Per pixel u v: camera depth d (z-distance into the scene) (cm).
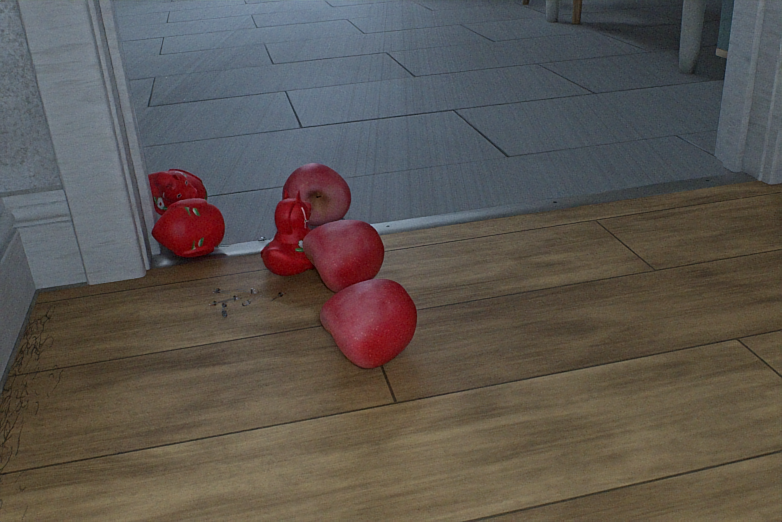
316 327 80.5
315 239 83.2
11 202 87.1
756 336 74.3
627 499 56.2
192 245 94.3
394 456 62.0
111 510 58.1
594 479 58.3
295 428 65.8
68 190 86.8
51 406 70.5
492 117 145.3
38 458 64.0
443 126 142.2
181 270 94.3
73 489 60.4
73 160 85.5
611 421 64.3
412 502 57.3
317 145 136.0
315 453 62.8
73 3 78.7
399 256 94.4
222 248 98.8
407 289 86.8
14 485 61.1
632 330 76.6
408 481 59.3
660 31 210.9
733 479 57.3
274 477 60.5
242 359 75.9
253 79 185.0
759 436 61.4
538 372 71.1
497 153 127.0
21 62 81.7
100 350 78.8
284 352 76.6
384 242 98.3
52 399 71.5
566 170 117.9
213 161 131.2
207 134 145.9
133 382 73.3
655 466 59.1
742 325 76.2
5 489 60.7
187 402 70.0
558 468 59.6
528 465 60.1
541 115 144.8
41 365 76.8
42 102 82.4
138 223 92.1
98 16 82.7
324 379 72.1
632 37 205.3
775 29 101.5
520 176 116.6
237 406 69.1
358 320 68.6
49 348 79.7
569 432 63.3
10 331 79.3
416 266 91.8
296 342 78.1
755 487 56.4
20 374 75.6
